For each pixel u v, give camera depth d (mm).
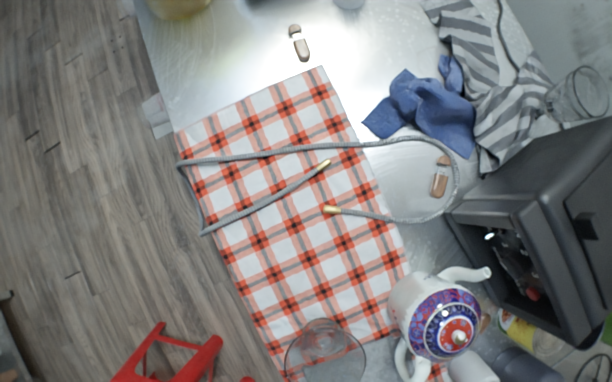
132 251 1253
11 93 1283
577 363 451
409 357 449
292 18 473
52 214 1258
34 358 1229
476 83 458
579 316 259
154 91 1280
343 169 463
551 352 355
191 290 1248
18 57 1291
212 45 471
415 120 467
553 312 314
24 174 1265
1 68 1289
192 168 460
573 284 261
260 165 463
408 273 457
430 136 463
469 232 419
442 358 328
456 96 400
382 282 457
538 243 262
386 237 460
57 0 1303
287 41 472
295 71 470
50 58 1289
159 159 1268
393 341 447
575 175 259
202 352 1085
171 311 1244
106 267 1250
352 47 471
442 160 452
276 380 1233
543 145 371
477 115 414
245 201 461
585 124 317
